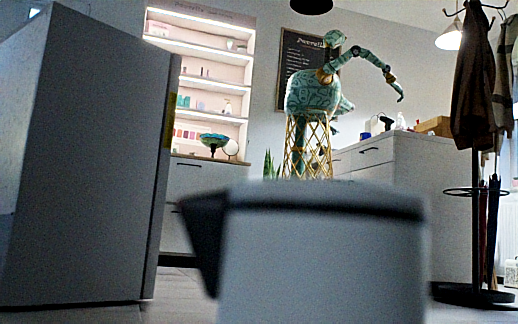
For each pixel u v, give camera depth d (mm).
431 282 2421
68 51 1256
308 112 2741
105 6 3515
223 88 3573
